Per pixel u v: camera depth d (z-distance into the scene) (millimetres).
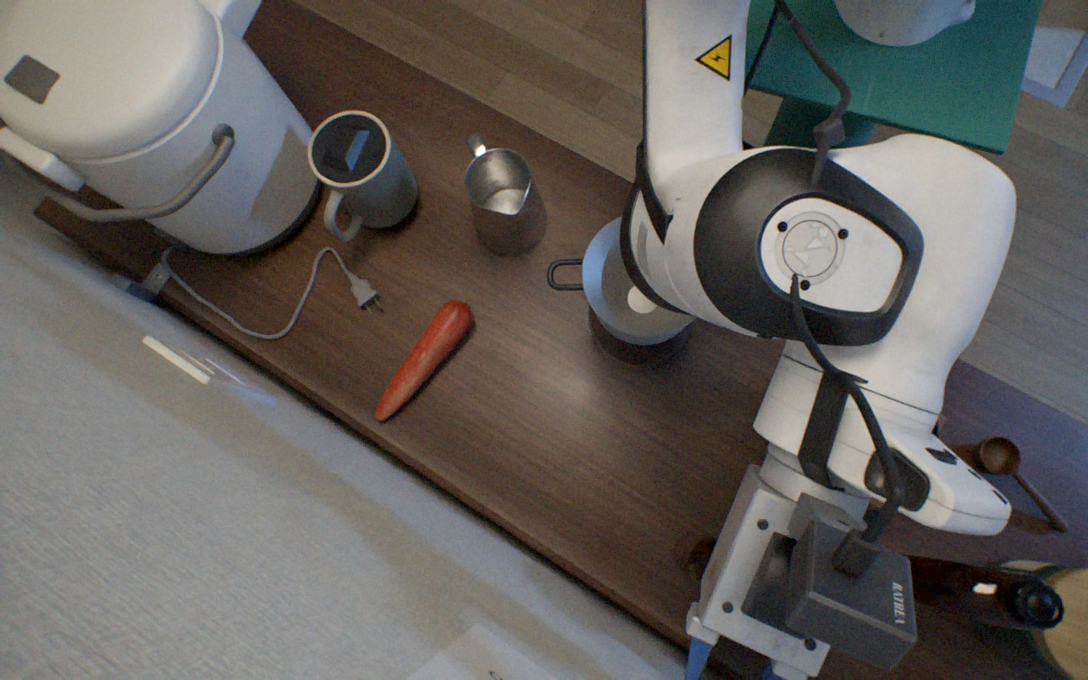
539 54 1844
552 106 1802
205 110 606
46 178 1841
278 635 211
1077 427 717
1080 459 709
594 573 710
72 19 579
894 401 340
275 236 793
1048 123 1703
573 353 770
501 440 751
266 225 766
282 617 225
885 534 702
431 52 1867
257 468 389
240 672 179
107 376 380
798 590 265
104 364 402
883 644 252
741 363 756
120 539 208
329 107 870
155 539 223
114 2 582
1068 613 558
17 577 161
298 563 282
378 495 539
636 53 1827
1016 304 1596
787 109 1062
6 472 206
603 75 1816
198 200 674
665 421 745
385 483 616
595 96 1802
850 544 257
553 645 417
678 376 756
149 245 837
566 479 736
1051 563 623
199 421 410
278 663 195
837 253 309
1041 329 1578
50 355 353
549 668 362
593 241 616
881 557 275
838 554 263
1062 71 1736
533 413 756
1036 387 1546
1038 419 721
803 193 301
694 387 752
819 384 347
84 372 360
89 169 604
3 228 682
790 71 830
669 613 696
